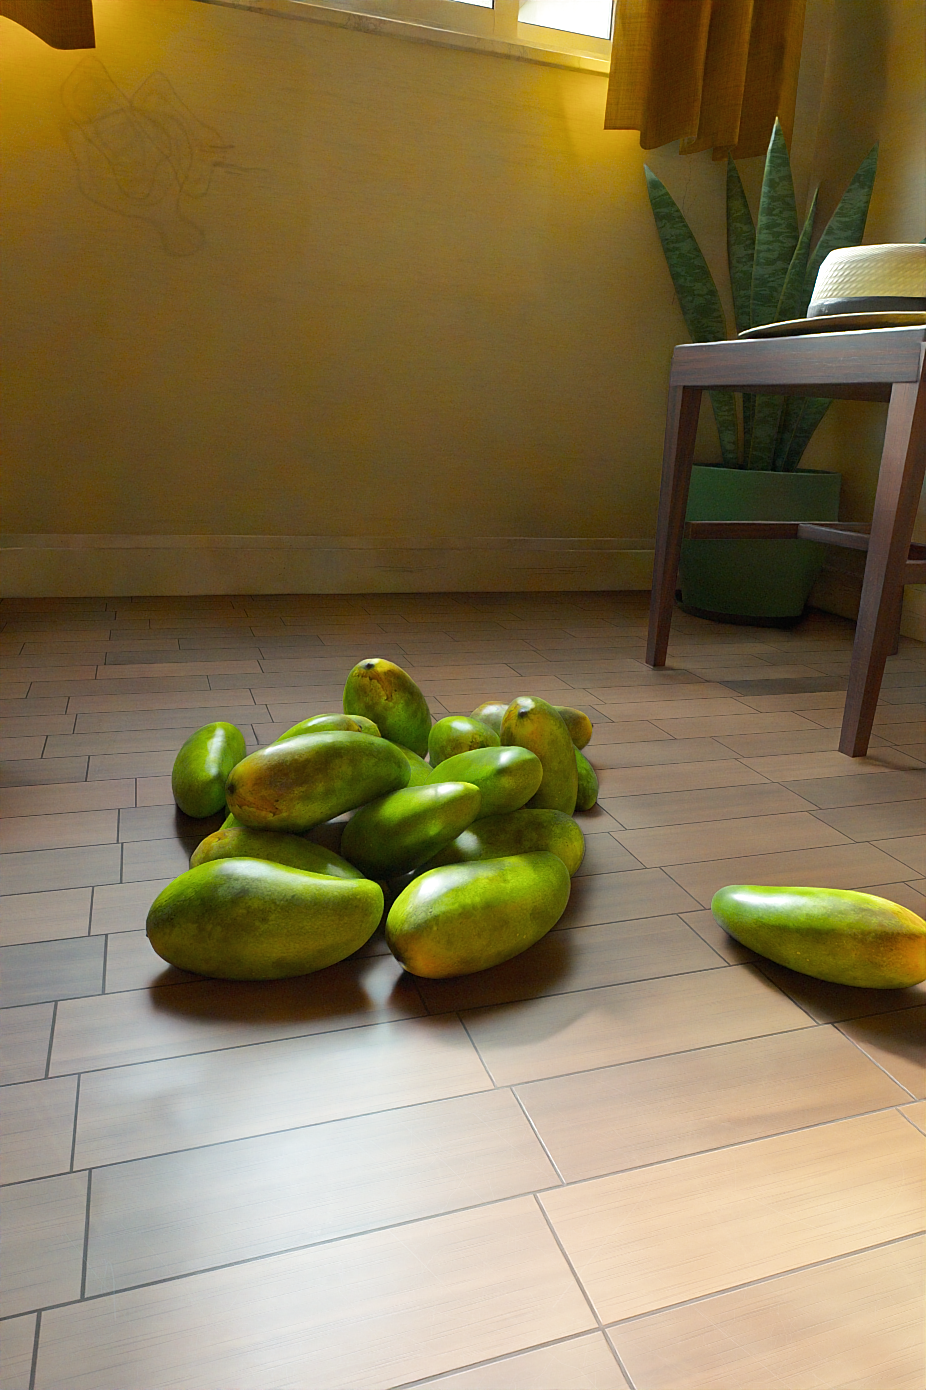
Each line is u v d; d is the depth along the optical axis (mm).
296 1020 546
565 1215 421
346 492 1772
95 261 1532
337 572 1796
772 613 1703
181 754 806
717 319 1654
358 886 584
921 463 951
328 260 1646
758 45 1713
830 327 1051
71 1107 470
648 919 677
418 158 1645
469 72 1632
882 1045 551
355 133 1602
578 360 1845
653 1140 468
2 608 1542
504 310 1770
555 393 1849
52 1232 399
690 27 1623
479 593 1889
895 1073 527
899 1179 452
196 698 1127
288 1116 471
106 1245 395
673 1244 409
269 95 1544
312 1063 510
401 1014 556
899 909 587
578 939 646
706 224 1850
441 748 793
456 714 1118
